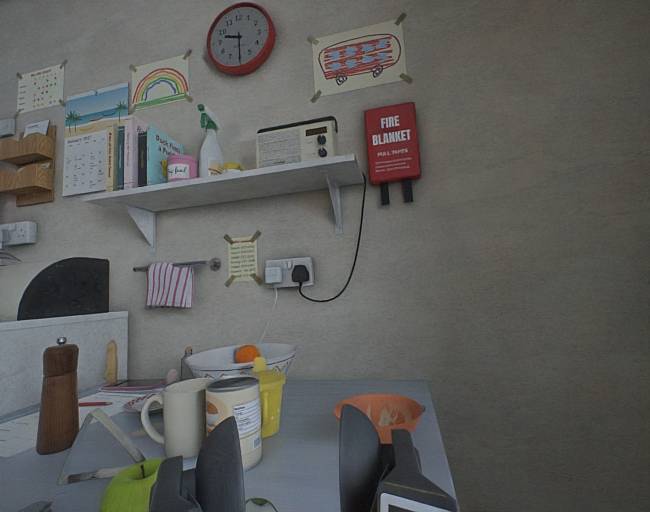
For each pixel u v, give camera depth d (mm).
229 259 1069
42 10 1391
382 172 939
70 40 1335
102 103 1254
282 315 1010
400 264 942
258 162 928
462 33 965
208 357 795
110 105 1243
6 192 1266
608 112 856
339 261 985
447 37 974
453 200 925
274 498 363
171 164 984
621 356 798
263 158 923
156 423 606
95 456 491
